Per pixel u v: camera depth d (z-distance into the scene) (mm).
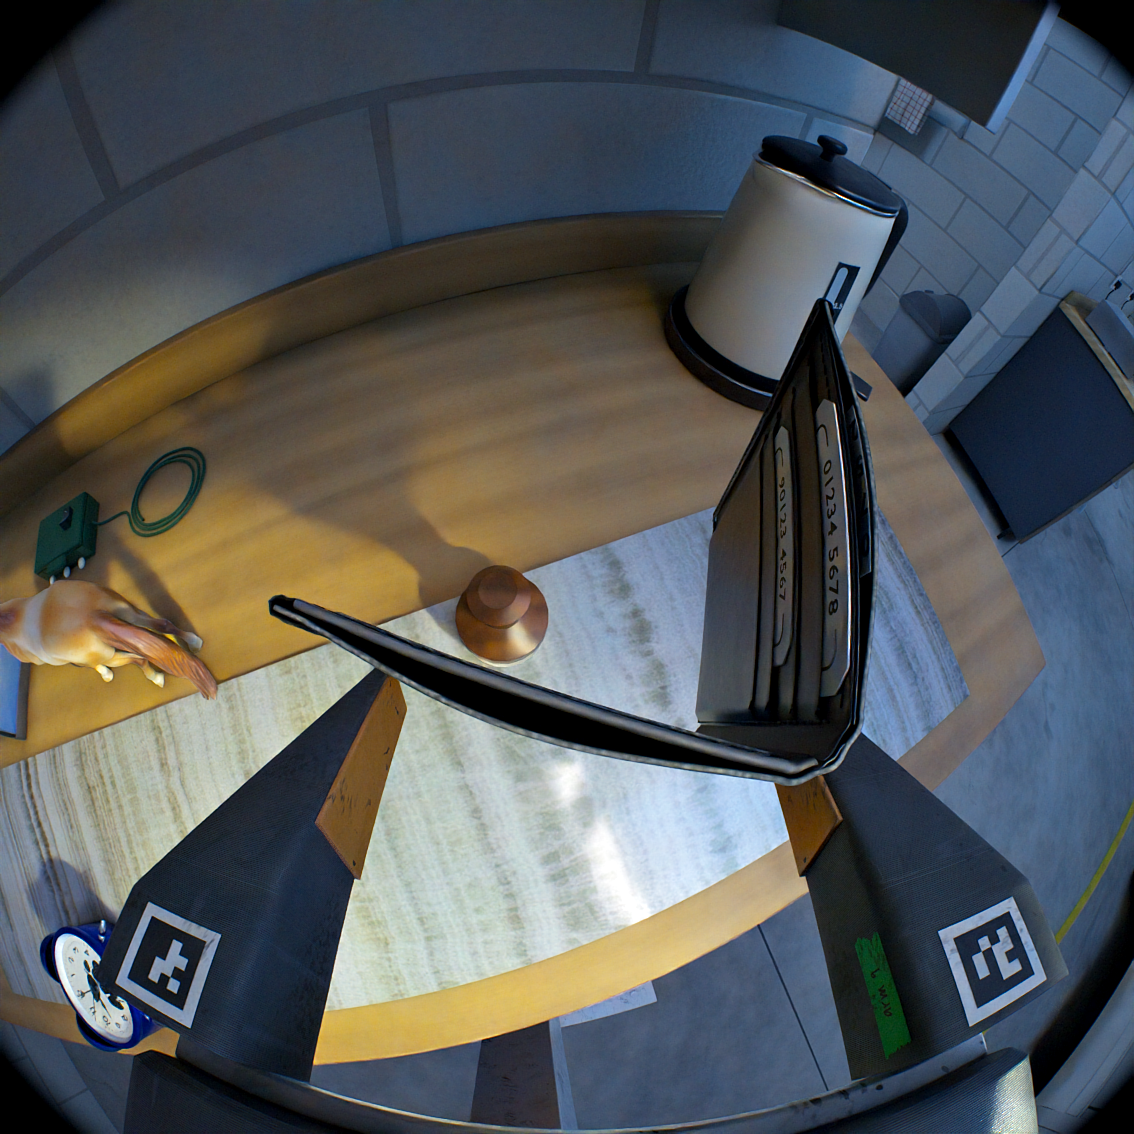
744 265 319
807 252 279
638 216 417
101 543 307
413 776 279
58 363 247
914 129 1064
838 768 82
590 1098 775
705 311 379
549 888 262
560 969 243
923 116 992
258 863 61
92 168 134
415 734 289
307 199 283
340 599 318
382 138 263
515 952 243
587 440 383
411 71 215
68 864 198
